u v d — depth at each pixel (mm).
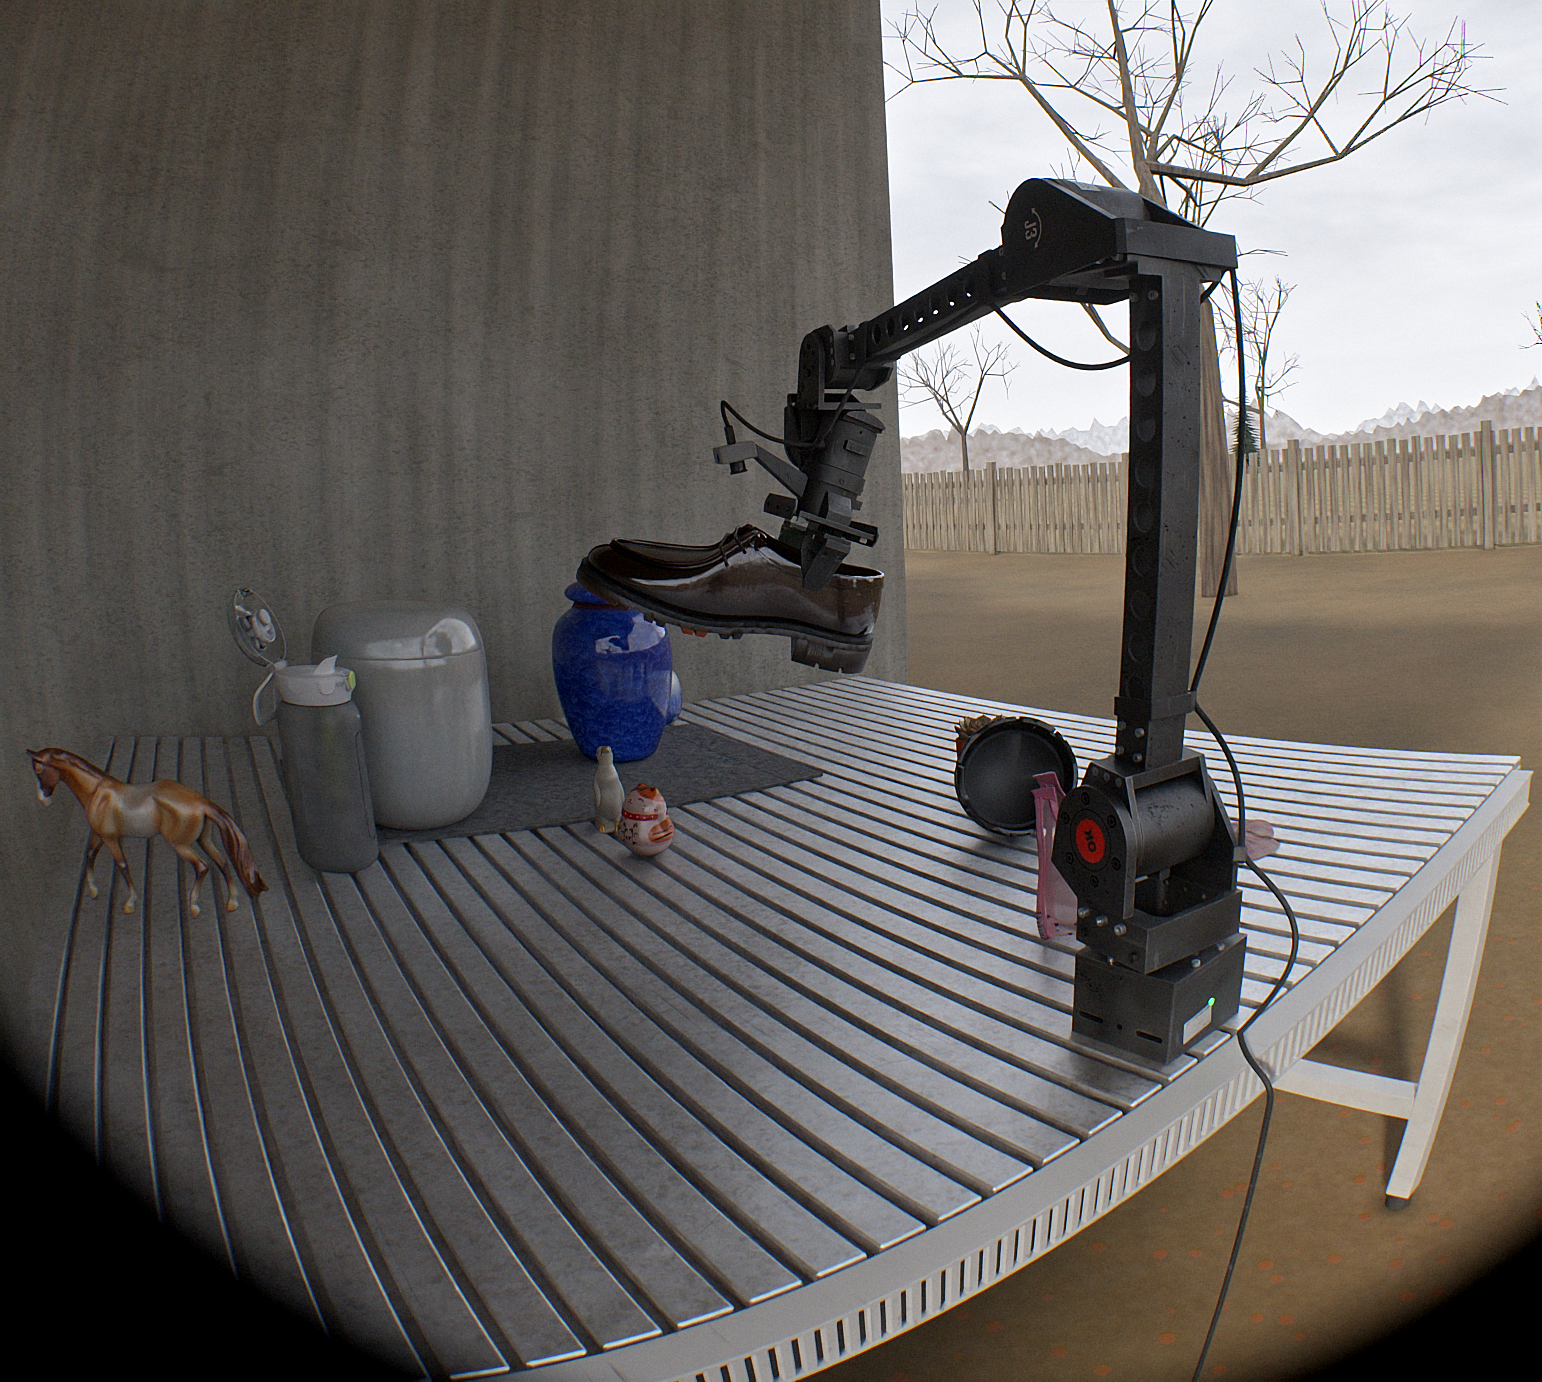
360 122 1551
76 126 1213
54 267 1183
